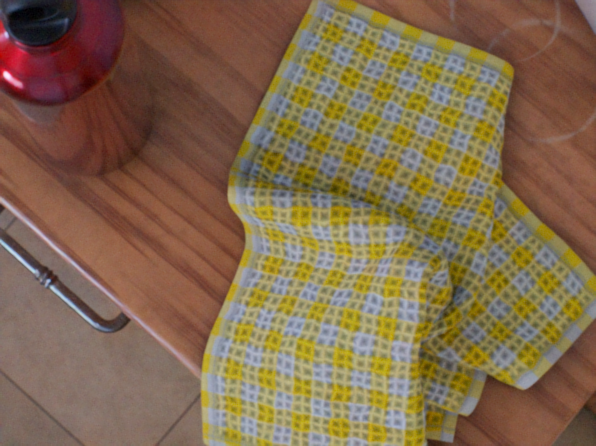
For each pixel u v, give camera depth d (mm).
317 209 704
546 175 750
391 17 766
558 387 729
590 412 1580
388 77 752
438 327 706
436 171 735
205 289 737
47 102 600
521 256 736
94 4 597
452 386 718
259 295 726
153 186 747
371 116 747
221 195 746
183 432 1572
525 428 725
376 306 684
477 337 718
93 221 743
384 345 678
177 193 746
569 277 734
